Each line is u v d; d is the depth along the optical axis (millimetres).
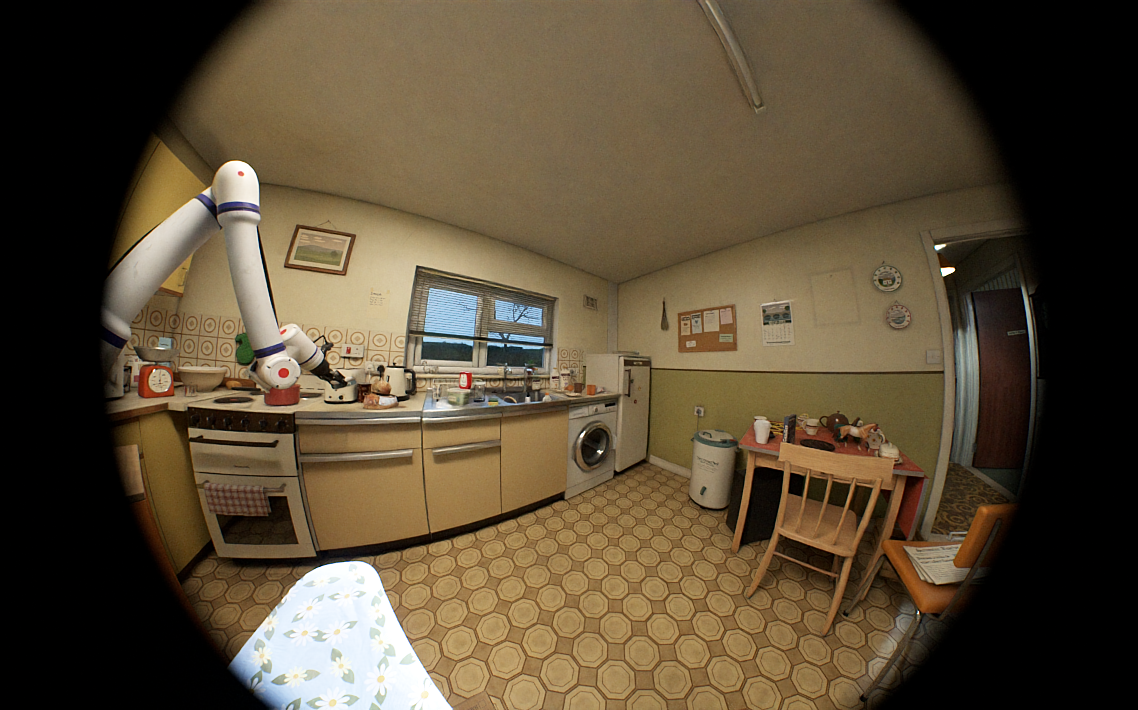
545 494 1381
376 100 527
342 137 633
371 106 544
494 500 1151
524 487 1285
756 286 1509
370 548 732
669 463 2007
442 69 487
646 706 249
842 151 565
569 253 2095
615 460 1906
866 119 363
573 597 716
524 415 1326
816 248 1128
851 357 950
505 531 1133
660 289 2310
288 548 430
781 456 646
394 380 1058
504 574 816
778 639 348
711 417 1742
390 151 810
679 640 471
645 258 2113
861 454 580
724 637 437
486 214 1472
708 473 1346
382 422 815
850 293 959
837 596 318
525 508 1351
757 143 726
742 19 266
